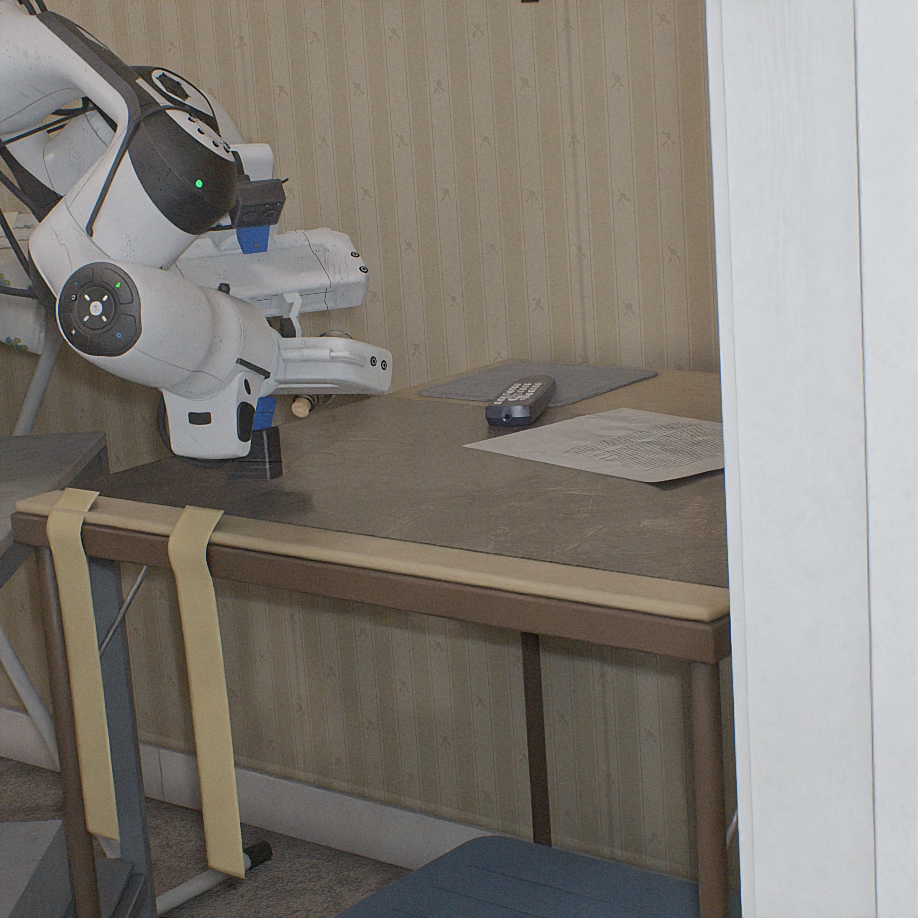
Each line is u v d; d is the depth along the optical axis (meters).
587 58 2.362
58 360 3.063
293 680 2.891
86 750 1.928
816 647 0.643
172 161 1.554
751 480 0.645
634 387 2.248
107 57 1.642
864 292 0.594
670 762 2.504
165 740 3.095
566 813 2.627
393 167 2.578
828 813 0.654
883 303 0.591
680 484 1.804
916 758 0.616
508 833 2.697
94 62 1.633
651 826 2.544
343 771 2.867
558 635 1.536
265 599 2.892
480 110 2.474
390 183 2.587
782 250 0.621
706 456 1.892
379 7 2.537
